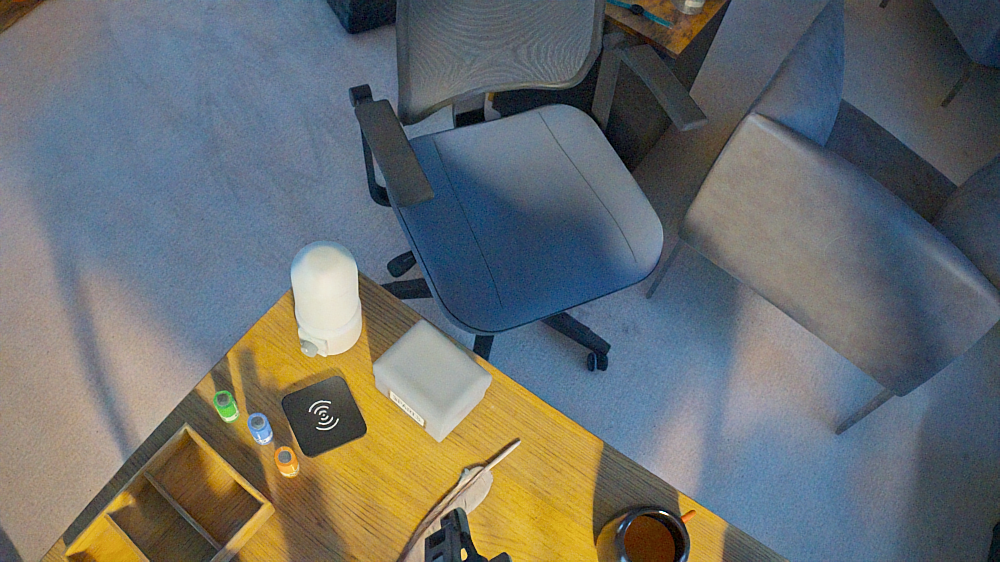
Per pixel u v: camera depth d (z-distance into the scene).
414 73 1.331
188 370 1.668
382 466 0.893
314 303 0.846
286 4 2.400
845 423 1.821
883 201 1.327
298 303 0.872
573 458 0.939
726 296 2.036
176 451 0.840
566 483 0.919
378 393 0.943
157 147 1.997
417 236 1.415
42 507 1.405
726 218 1.588
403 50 1.270
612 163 1.576
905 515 1.749
